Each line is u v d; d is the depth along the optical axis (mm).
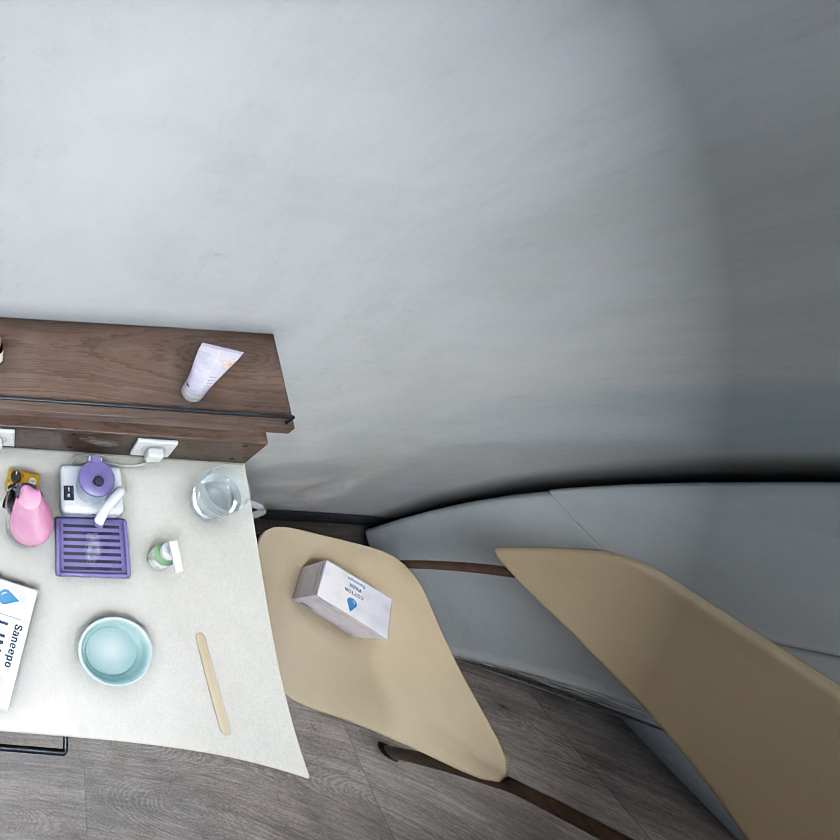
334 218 638
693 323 796
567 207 624
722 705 1059
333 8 444
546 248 674
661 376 906
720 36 506
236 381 810
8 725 906
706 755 1075
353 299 771
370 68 484
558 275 715
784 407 959
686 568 1178
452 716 1214
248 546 1073
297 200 618
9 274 769
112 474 1017
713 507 1149
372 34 461
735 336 819
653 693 1098
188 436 1064
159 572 1043
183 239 686
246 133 546
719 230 665
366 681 1222
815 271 722
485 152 559
